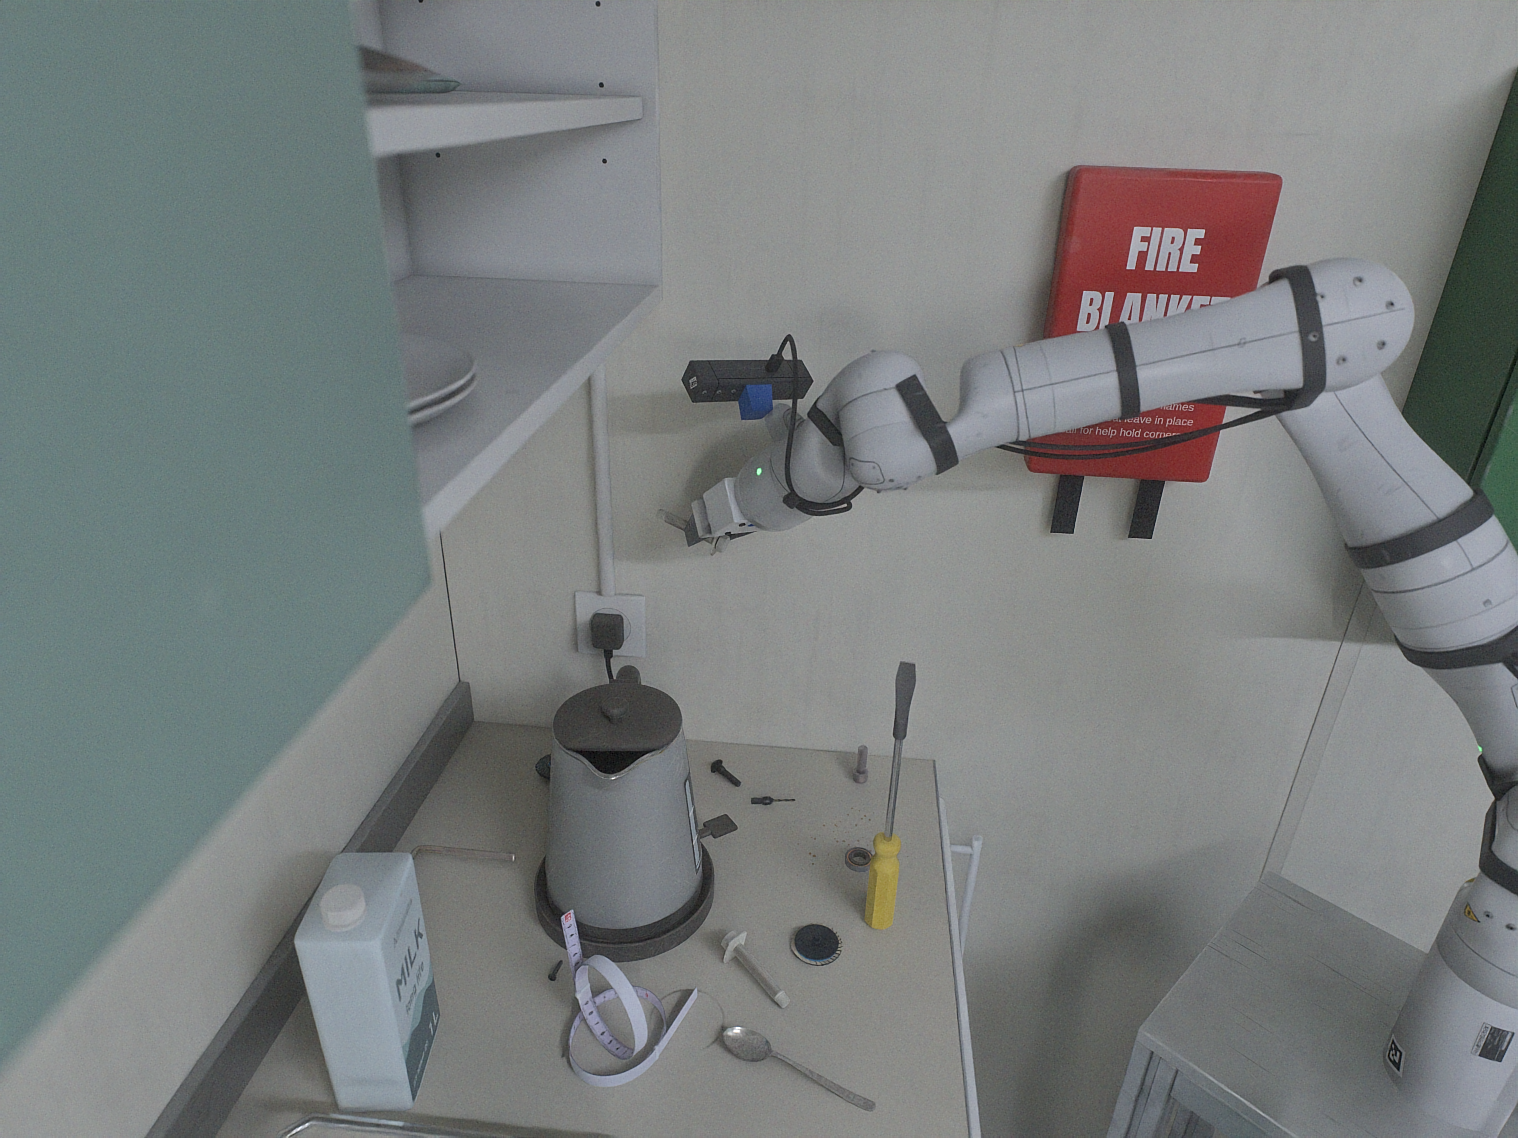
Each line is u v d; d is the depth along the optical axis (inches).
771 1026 33.64
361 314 13.45
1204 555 41.21
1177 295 35.15
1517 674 26.61
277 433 11.66
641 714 34.97
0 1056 8.26
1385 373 37.15
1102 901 50.26
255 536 11.36
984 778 47.57
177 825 10.34
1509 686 27.93
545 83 34.87
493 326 30.78
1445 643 27.34
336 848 37.06
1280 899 40.73
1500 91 32.71
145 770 9.79
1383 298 25.33
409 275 38.14
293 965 33.43
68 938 8.93
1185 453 37.71
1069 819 48.14
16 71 7.75
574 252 37.43
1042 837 48.81
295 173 11.65
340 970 27.61
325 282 12.48
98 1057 25.28
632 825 34.14
